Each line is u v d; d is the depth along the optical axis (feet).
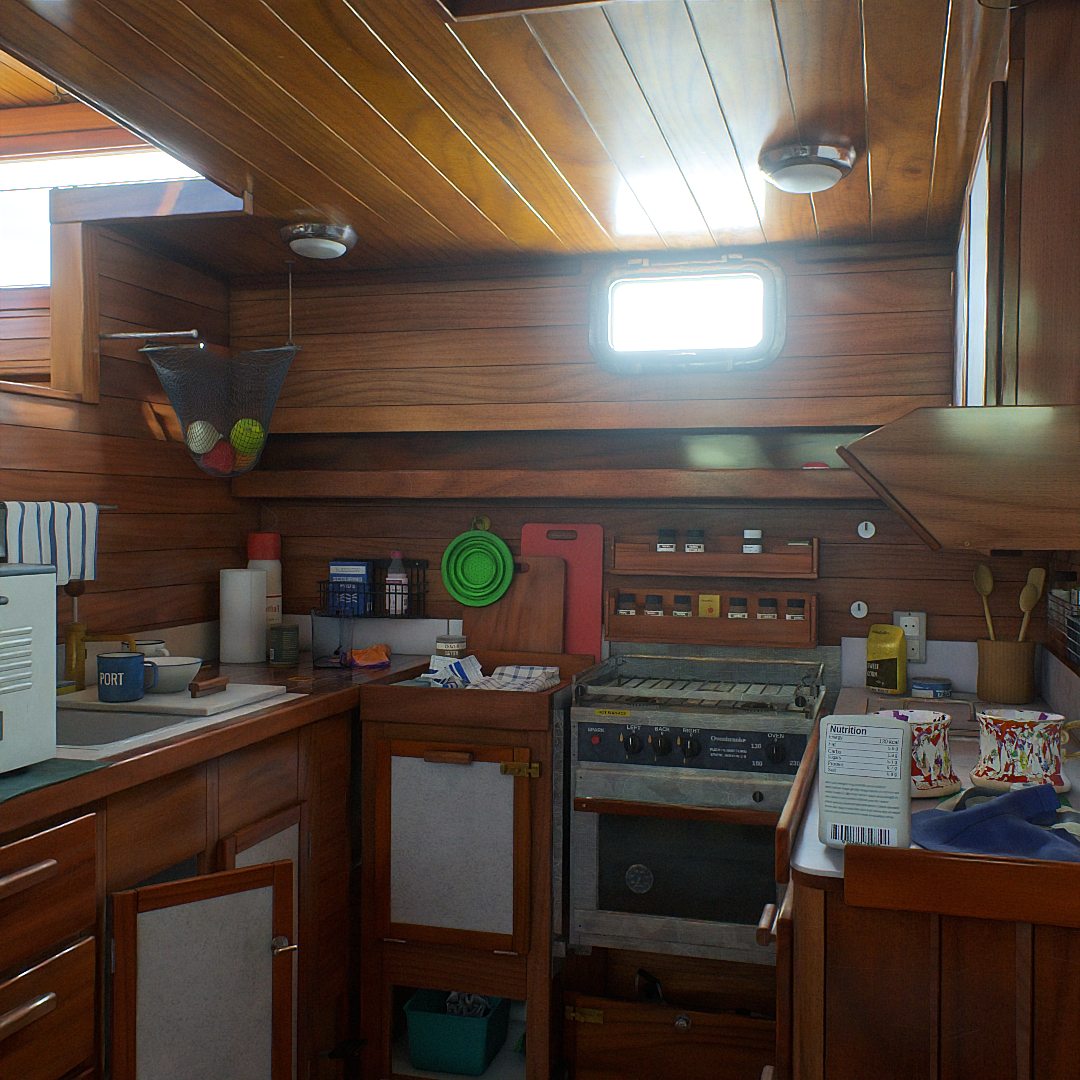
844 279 9.223
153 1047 6.306
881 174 7.667
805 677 8.917
